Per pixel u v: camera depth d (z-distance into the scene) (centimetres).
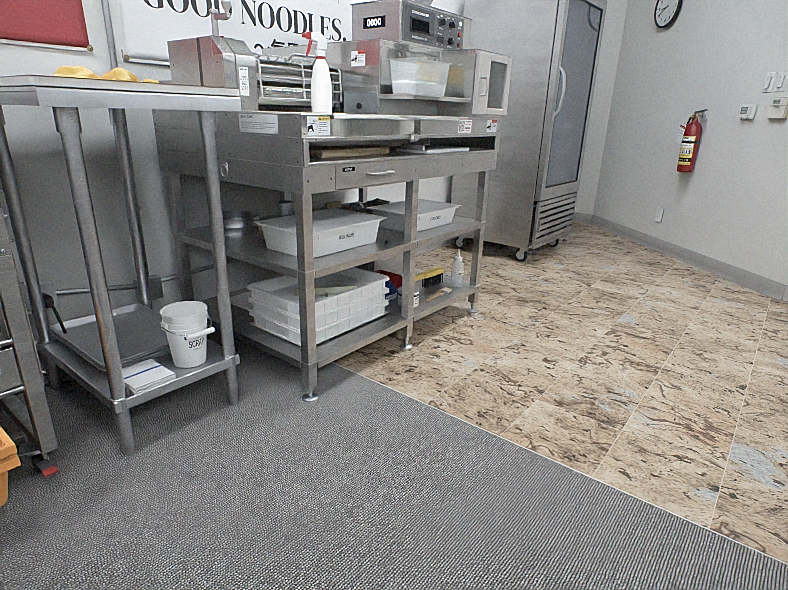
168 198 219.7
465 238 397.0
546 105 322.5
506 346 231.5
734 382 205.1
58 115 116.6
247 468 147.9
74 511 130.4
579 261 373.9
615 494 141.7
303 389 190.8
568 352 227.3
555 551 122.5
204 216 235.2
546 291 306.9
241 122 164.2
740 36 326.8
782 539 128.0
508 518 132.2
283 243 184.2
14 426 164.0
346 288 209.5
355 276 229.5
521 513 134.0
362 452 156.3
